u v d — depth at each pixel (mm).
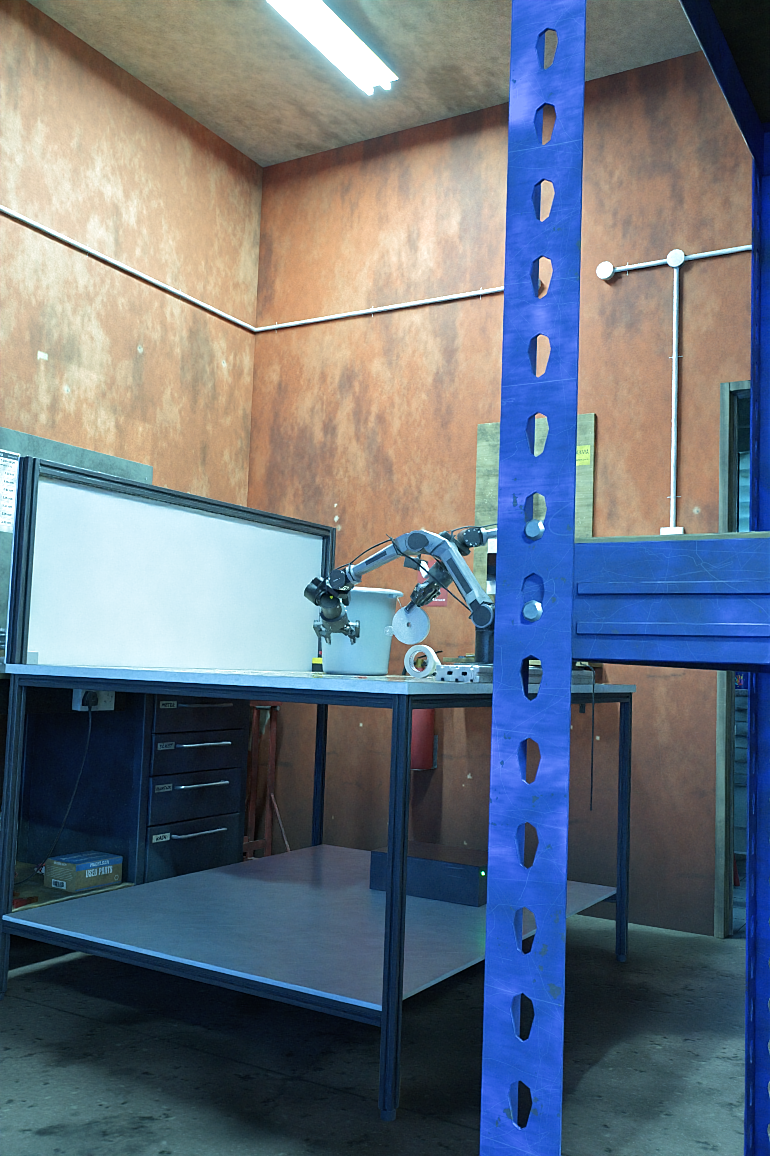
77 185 4140
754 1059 976
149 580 3347
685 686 3898
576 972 3253
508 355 498
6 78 3847
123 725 3628
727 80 907
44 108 4000
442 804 4370
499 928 475
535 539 482
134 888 3180
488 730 4293
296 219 5051
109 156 4291
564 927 459
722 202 3990
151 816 3546
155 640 3367
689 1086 2381
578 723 4098
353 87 4440
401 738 2203
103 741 3670
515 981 468
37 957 3202
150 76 4413
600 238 4233
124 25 4062
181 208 4667
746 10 861
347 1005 2214
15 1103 2161
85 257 4172
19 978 2989
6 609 3771
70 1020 2662
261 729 4886
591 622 466
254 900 3079
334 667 3232
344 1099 2241
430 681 2424
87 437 4172
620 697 3406
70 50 4115
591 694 3157
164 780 3602
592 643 466
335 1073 2381
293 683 2351
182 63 4307
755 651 430
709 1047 2637
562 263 488
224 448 4909
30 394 3928
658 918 3873
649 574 456
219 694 2474
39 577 2972
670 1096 2321
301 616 4051
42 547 2983
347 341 4832
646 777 3943
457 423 4496
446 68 4274
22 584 2873
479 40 4075
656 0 3794
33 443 3884
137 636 3299
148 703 3550
